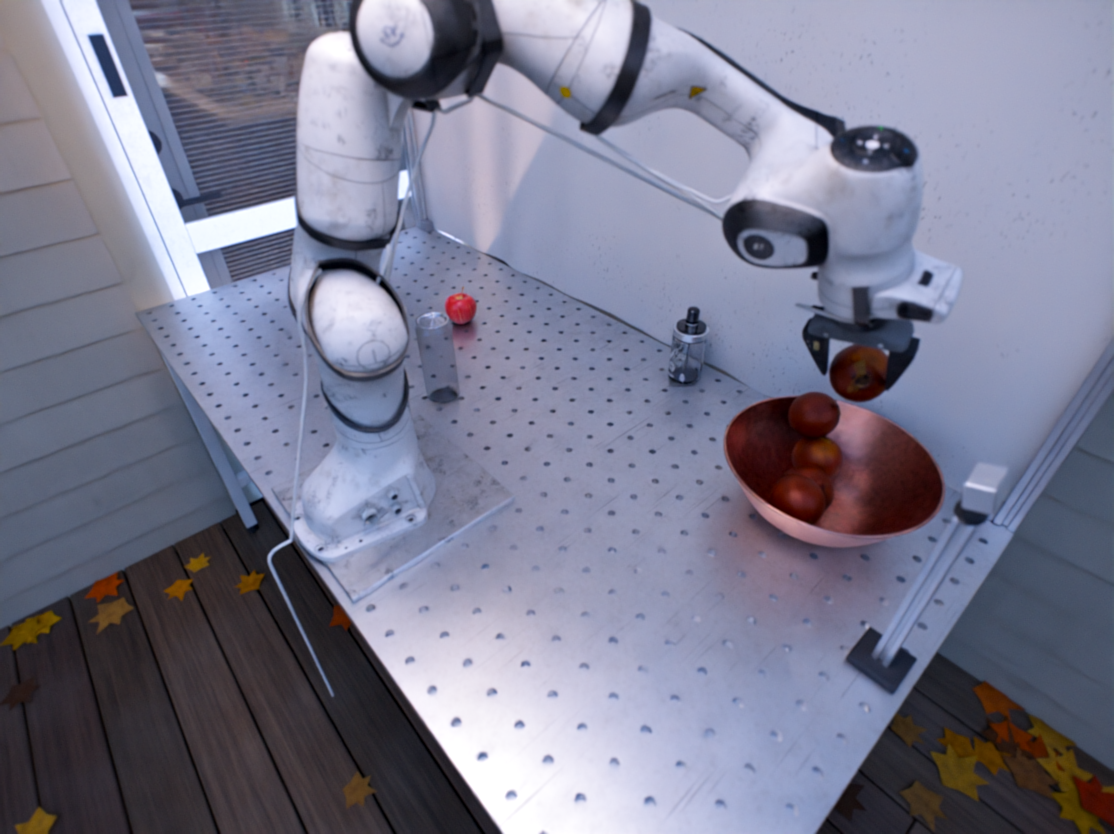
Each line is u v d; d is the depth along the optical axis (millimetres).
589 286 1456
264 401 1191
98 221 1427
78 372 1541
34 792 1375
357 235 678
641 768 656
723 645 777
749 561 868
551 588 838
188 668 1603
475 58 548
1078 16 652
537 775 652
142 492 1793
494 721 698
